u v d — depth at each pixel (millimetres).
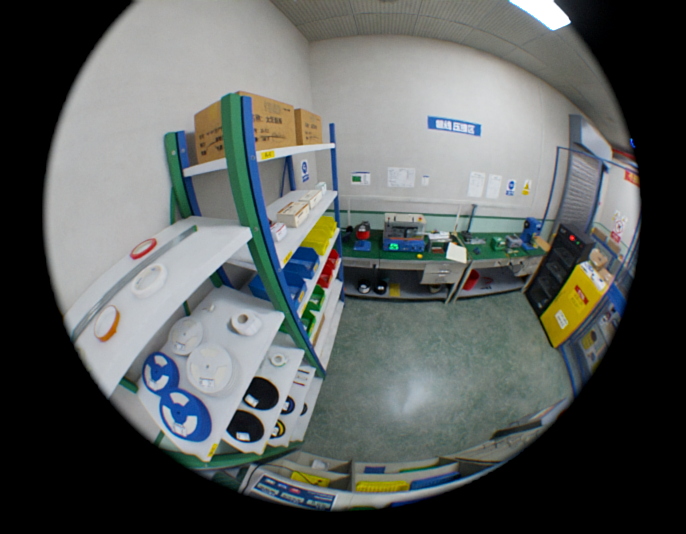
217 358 284
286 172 1305
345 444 428
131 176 244
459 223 1844
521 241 1301
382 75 1373
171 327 336
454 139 1483
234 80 603
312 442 436
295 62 1140
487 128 1310
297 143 802
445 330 1367
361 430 555
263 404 350
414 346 1285
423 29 895
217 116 388
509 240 1395
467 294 1599
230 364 280
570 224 777
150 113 254
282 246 626
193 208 499
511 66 804
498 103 1129
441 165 1636
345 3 652
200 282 233
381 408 739
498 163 1423
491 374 680
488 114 1236
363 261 1641
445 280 1528
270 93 934
